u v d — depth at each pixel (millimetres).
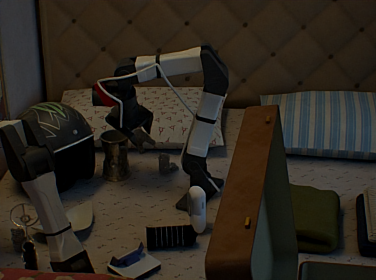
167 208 2138
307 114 2411
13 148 1593
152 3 2664
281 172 1622
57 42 2774
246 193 1225
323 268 1712
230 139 2532
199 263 1893
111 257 1922
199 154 2101
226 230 1132
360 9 2578
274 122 1462
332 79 2706
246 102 2793
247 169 1301
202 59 1962
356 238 1987
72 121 2104
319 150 2351
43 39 2786
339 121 2365
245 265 1055
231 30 2673
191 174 2117
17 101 2606
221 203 1211
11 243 1976
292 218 1668
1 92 2421
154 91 2651
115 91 2041
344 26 2613
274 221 1680
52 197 1634
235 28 2670
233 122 2658
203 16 2660
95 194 2207
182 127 2406
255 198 1204
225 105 2816
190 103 2553
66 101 2621
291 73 2726
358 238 1941
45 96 2946
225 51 2712
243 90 2772
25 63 2674
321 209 1995
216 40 2695
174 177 2298
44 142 1642
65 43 2764
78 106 2517
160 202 2170
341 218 2076
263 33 2661
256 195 1212
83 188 2243
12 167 1621
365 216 1998
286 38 2663
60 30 2747
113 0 2672
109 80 2059
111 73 2796
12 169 1624
